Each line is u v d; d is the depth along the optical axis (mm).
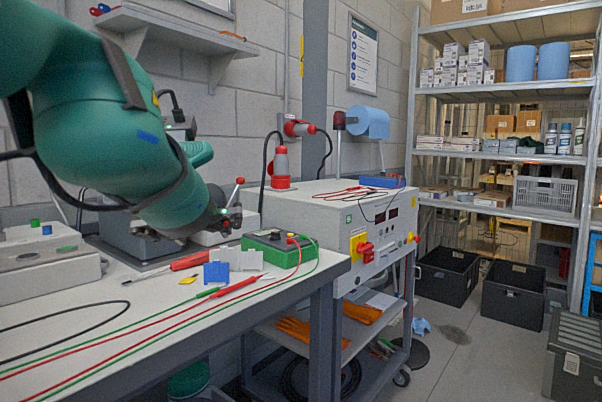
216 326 500
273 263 728
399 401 1415
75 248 600
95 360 404
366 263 1051
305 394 1237
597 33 2140
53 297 550
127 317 501
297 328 1225
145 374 417
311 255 764
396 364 1426
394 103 2368
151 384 466
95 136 194
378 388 1282
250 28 1279
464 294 2304
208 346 491
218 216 434
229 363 1332
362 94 1998
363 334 1214
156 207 308
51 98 196
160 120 241
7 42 148
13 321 478
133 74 230
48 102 195
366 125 1744
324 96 1686
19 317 488
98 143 195
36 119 198
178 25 880
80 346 429
